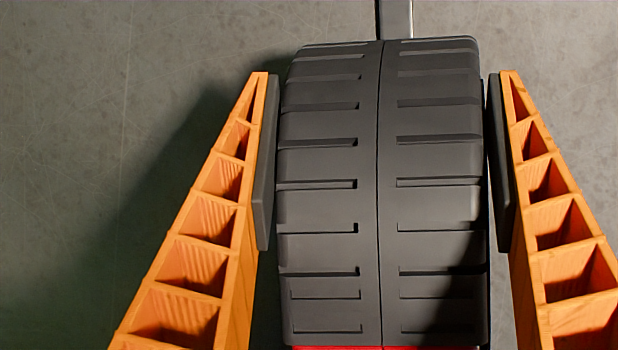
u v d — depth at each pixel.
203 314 0.136
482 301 0.160
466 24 0.219
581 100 0.218
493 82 0.169
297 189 0.167
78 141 0.242
